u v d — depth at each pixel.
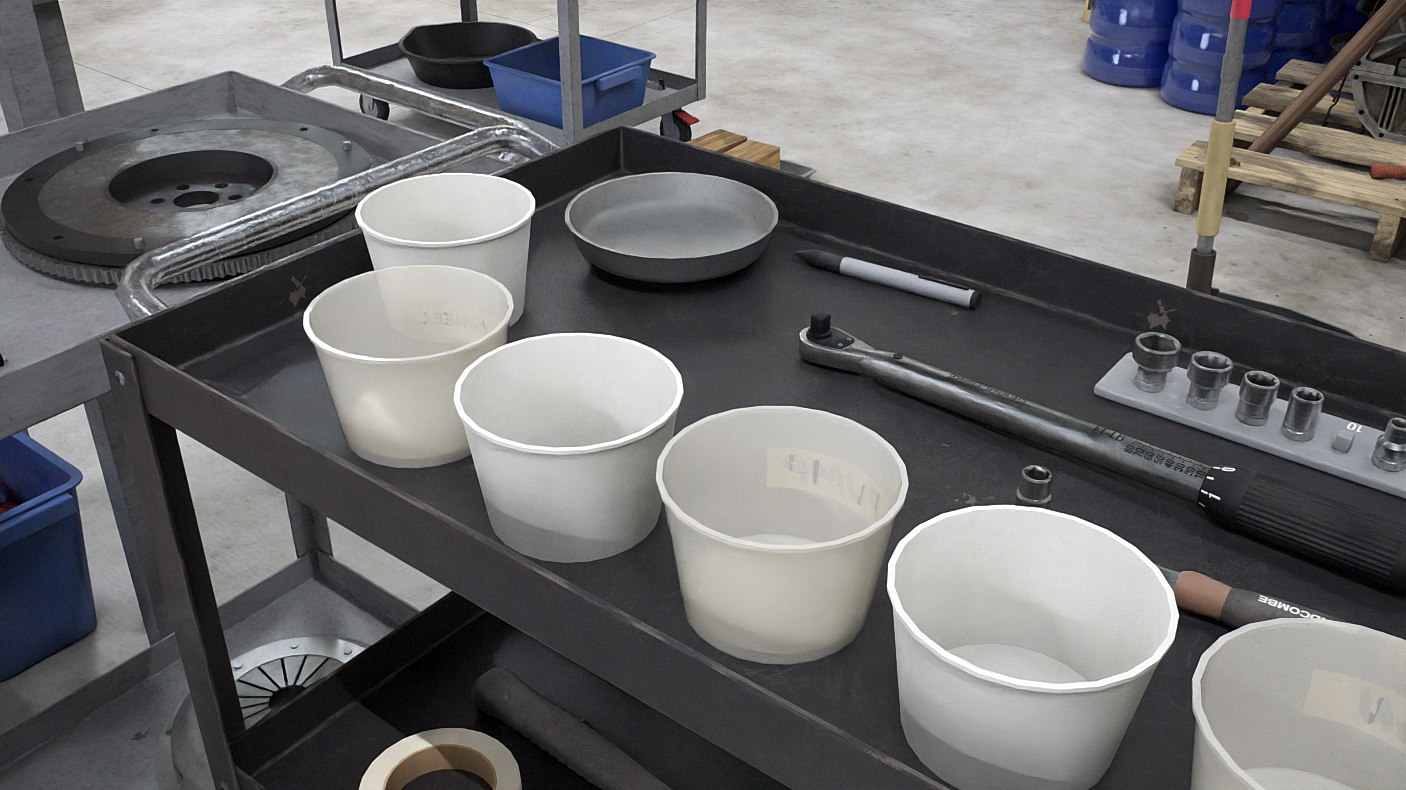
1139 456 0.712
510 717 1.021
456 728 1.006
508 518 0.661
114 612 1.872
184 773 1.406
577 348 0.714
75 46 4.119
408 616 1.637
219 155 1.219
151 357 0.758
